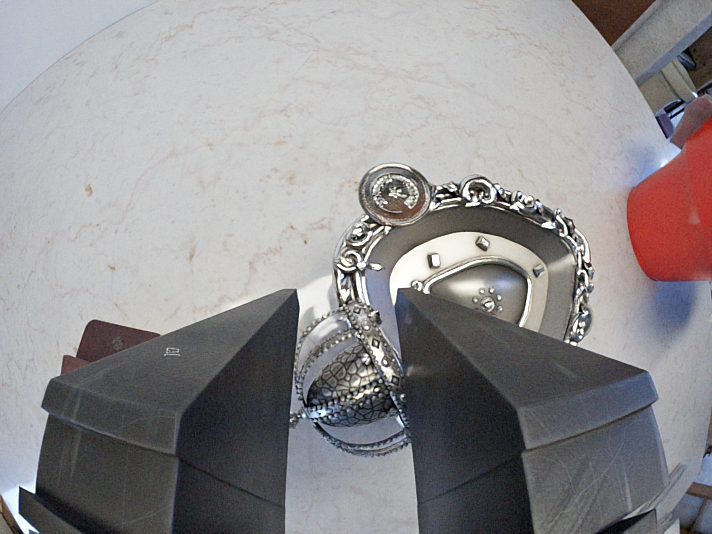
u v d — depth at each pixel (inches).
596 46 12.57
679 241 7.35
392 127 9.77
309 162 9.31
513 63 10.99
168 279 8.39
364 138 9.61
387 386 4.01
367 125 9.69
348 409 3.92
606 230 10.15
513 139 10.23
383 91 9.98
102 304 8.01
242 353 2.08
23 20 4.62
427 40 10.65
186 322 8.26
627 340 9.56
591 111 11.18
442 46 10.67
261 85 9.61
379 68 10.14
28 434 6.51
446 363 2.27
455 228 5.63
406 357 3.91
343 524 7.69
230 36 9.90
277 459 2.77
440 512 2.06
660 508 8.40
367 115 9.76
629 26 21.53
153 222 8.58
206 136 9.15
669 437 9.16
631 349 9.53
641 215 9.36
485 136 10.10
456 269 5.50
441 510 2.05
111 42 9.51
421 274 5.51
